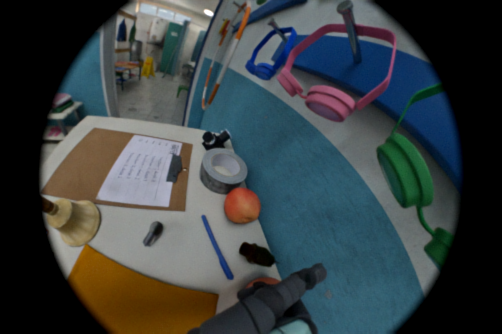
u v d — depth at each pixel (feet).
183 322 0.287
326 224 0.512
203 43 2.567
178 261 0.489
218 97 2.398
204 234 0.661
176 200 0.690
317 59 0.451
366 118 0.362
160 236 0.517
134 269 0.344
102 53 1.088
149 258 0.418
